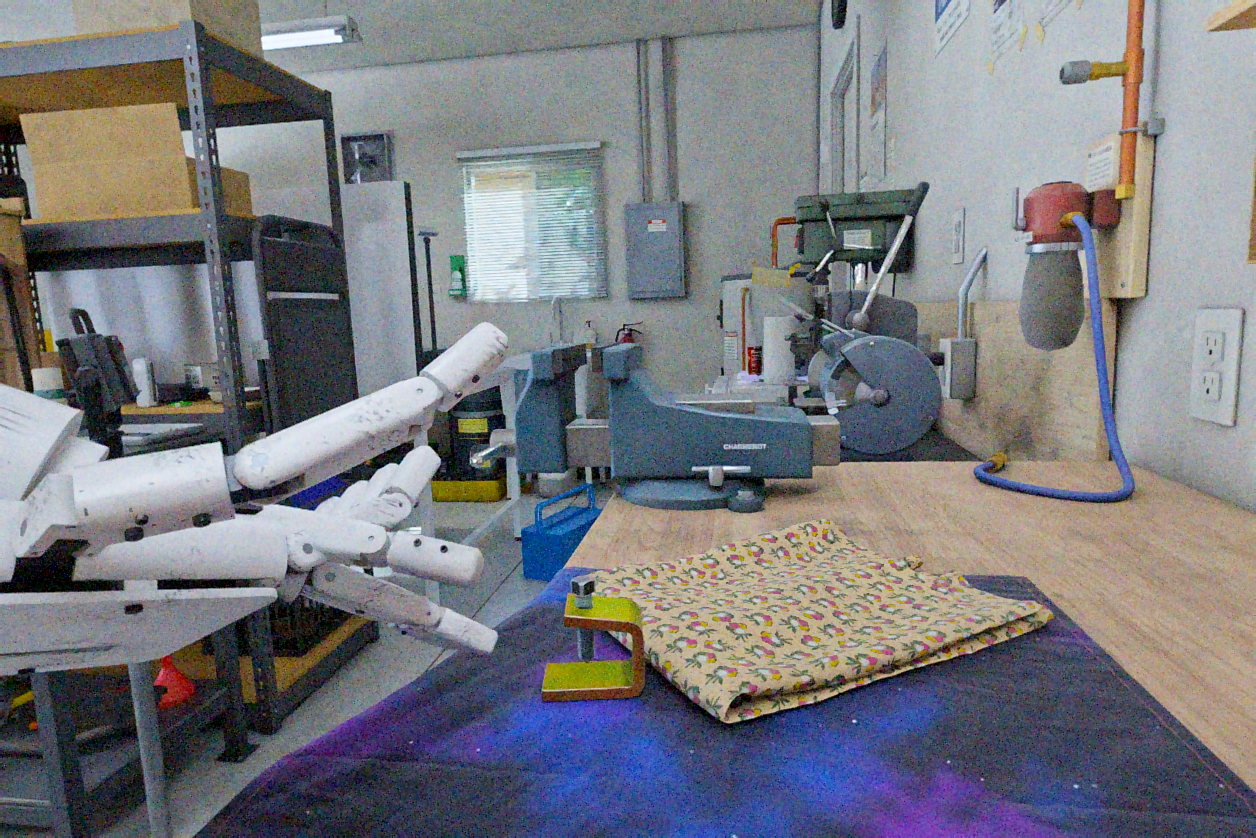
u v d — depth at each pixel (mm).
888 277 2402
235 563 217
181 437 1756
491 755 349
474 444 4663
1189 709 368
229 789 1794
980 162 1469
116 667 2245
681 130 4601
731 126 4553
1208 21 617
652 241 4625
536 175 4740
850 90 3498
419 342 2518
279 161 5031
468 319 4987
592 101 4658
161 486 173
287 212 2475
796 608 462
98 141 1899
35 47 1844
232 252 2493
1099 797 304
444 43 4481
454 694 404
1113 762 327
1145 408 881
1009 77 1305
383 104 4865
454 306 4989
